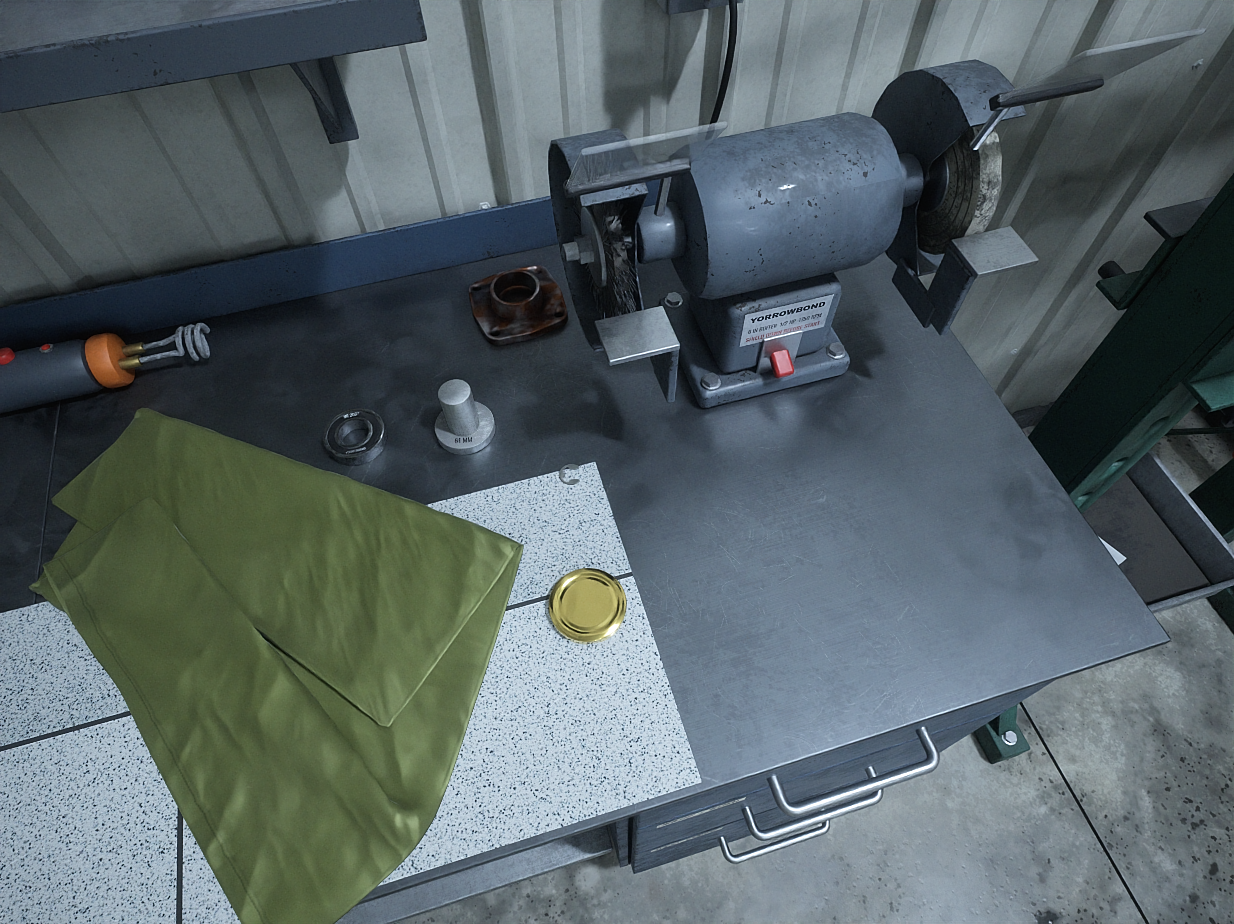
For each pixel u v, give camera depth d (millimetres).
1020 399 1772
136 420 795
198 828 594
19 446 794
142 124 740
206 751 624
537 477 762
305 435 796
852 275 908
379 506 736
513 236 914
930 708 637
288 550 719
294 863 579
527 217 898
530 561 713
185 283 840
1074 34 968
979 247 674
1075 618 677
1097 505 1604
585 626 667
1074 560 706
